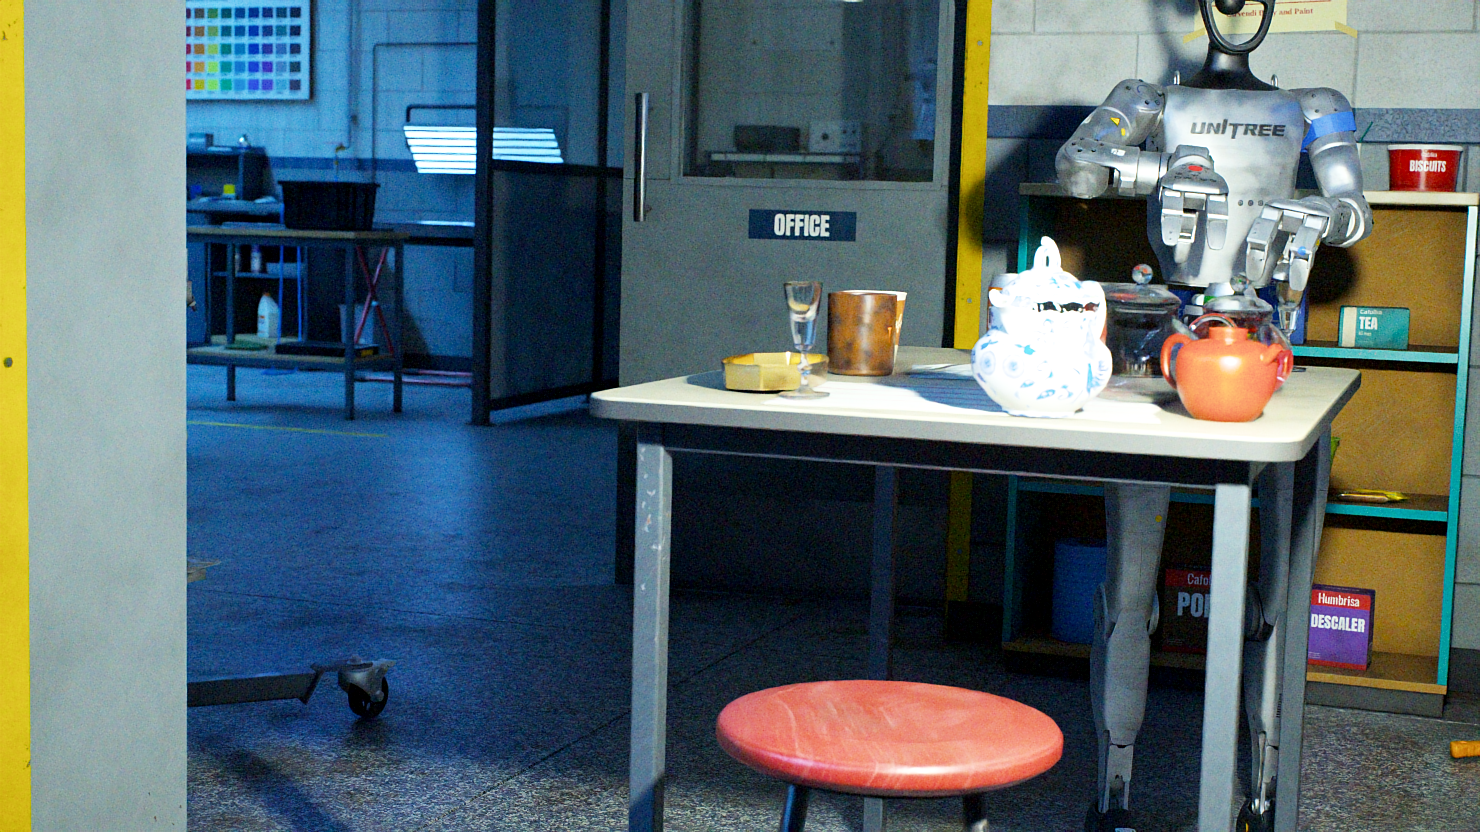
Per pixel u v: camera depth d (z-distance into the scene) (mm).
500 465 7254
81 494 2426
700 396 2052
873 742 1806
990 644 4431
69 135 2365
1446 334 4037
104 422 2458
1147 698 3970
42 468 2357
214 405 9072
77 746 2448
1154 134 2937
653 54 4825
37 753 2380
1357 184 2871
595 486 6775
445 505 6255
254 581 4927
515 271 8774
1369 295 4081
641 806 2097
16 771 2168
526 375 8939
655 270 4875
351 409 8608
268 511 6037
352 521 5893
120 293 2472
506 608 4682
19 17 2099
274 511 6041
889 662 2926
